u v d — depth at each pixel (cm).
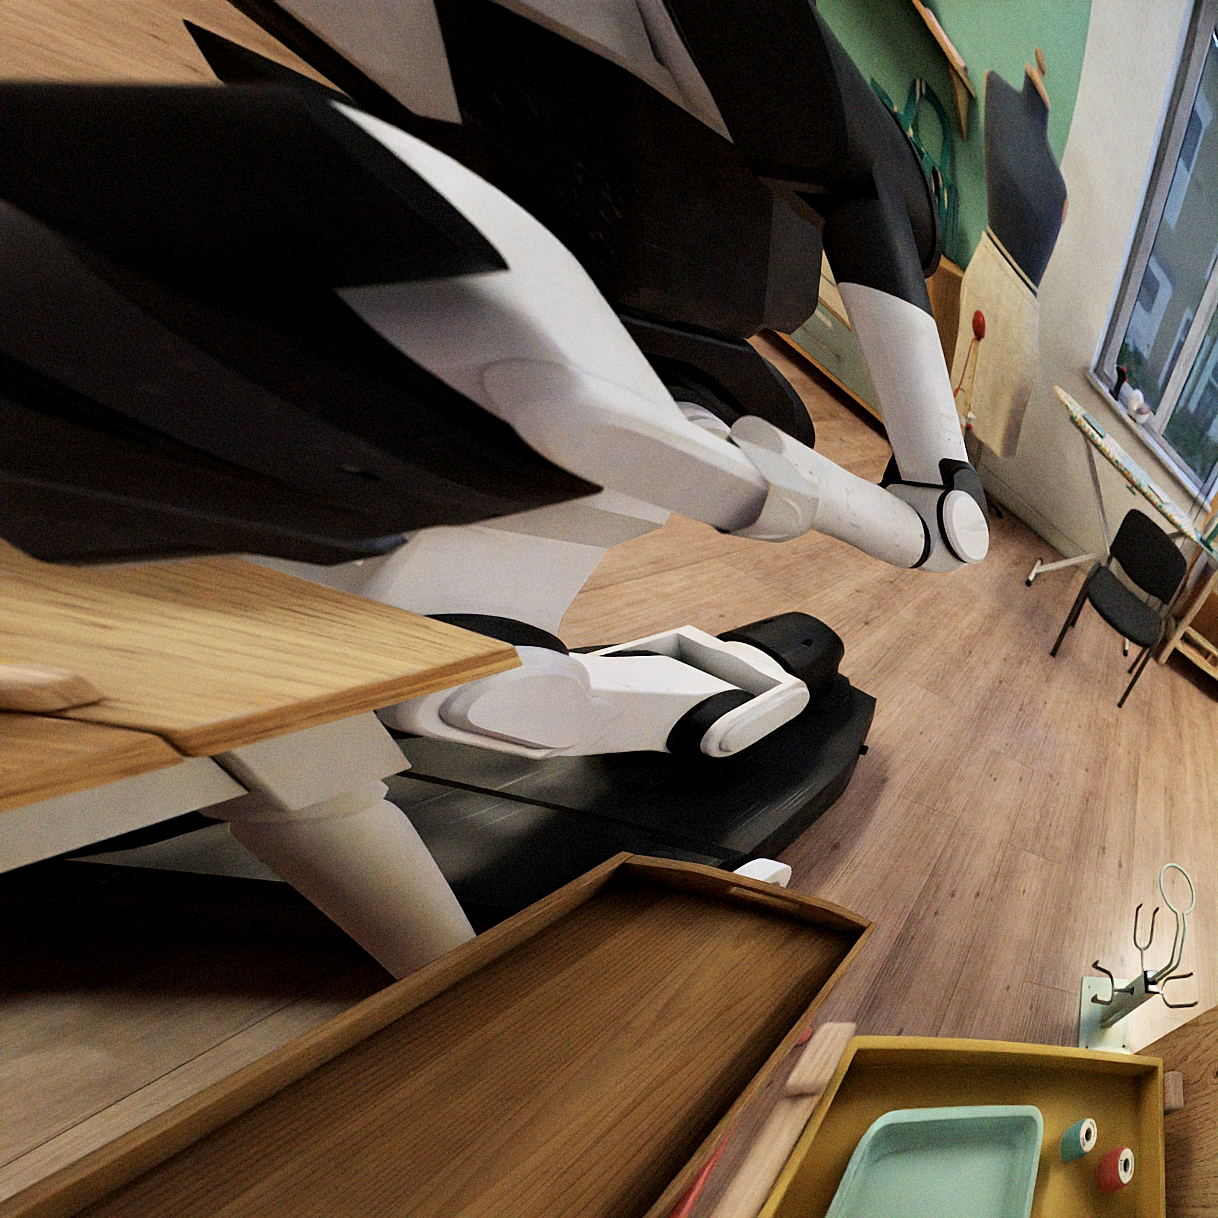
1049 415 260.3
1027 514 291.7
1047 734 183.0
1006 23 195.2
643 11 40.8
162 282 25.4
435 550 50.4
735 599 132.2
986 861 130.8
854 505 42.4
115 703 35.8
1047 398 255.6
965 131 206.8
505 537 53.0
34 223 25.8
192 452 28.4
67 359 26.2
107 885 63.8
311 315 27.1
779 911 62.6
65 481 28.7
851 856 109.8
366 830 49.3
